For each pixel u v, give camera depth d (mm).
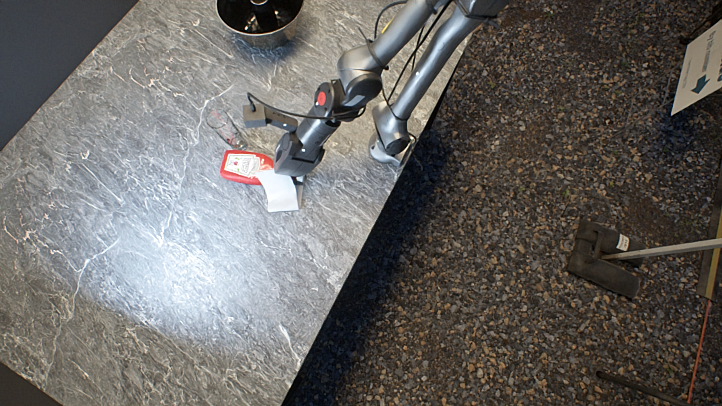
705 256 1580
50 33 786
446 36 474
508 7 2019
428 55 519
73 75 871
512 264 1562
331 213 773
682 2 2081
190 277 724
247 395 658
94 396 651
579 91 1858
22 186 777
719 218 1632
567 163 1714
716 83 1160
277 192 777
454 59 910
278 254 743
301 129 609
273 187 772
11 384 624
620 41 1968
